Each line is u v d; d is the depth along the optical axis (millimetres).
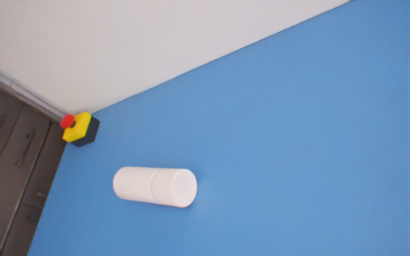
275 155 565
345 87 551
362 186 458
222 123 676
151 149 768
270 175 552
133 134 840
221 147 646
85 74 878
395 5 573
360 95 528
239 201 561
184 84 819
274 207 519
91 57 825
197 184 634
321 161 511
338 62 584
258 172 568
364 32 583
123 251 660
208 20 705
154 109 841
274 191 533
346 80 557
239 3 665
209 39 747
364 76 540
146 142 792
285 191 522
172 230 614
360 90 532
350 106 529
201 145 680
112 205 750
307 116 567
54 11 718
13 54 838
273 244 490
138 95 919
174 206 641
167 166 708
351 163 483
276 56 682
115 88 916
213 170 629
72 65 854
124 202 731
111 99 958
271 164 561
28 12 726
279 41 698
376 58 544
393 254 397
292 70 638
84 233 759
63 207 861
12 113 1392
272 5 662
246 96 675
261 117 625
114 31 751
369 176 459
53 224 850
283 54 673
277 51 687
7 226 1263
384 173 449
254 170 575
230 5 670
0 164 1301
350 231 438
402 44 529
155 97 865
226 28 718
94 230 743
